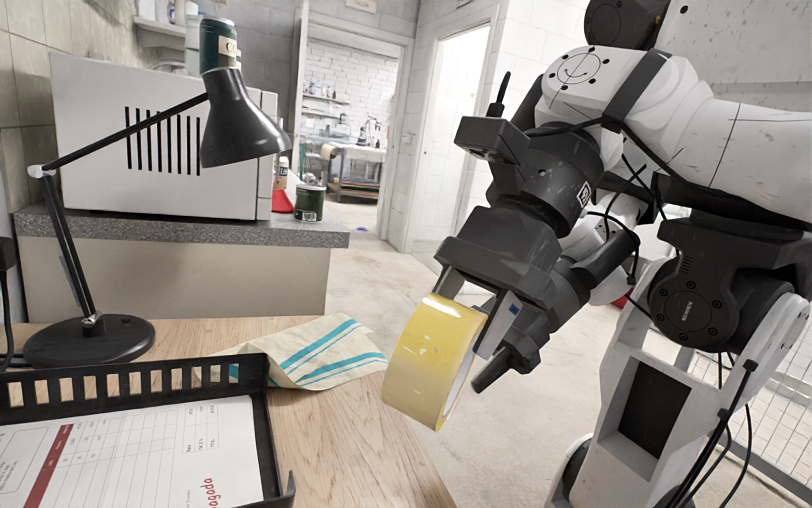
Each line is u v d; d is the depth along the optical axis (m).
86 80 0.666
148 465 0.440
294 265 0.897
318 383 0.637
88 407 0.508
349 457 0.504
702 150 0.307
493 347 0.346
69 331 0.636
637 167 0.700
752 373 0.479
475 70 4.342
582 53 0.357
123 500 0.398
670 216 3.464
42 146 0.785
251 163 0.799
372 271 3.481
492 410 1.855
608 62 0.340
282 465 0.477
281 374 0.588
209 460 0.459
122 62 1.323
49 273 0.733
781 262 0.456
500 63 2.729
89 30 1.020
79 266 0.611
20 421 0.475
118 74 0.678
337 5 3.661
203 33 0.744
